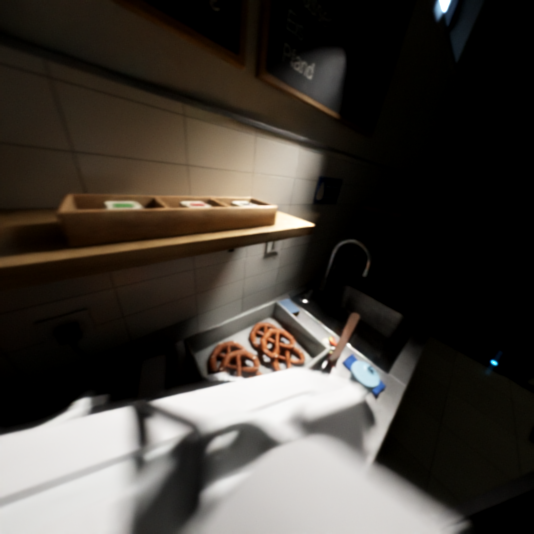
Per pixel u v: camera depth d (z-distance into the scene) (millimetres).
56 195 337
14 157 292
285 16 435
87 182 355
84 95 310
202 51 389
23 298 366
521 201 1884
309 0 454
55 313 408
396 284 1295
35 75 274
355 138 856
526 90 1739
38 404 463
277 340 662
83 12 283
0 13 245
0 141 279
